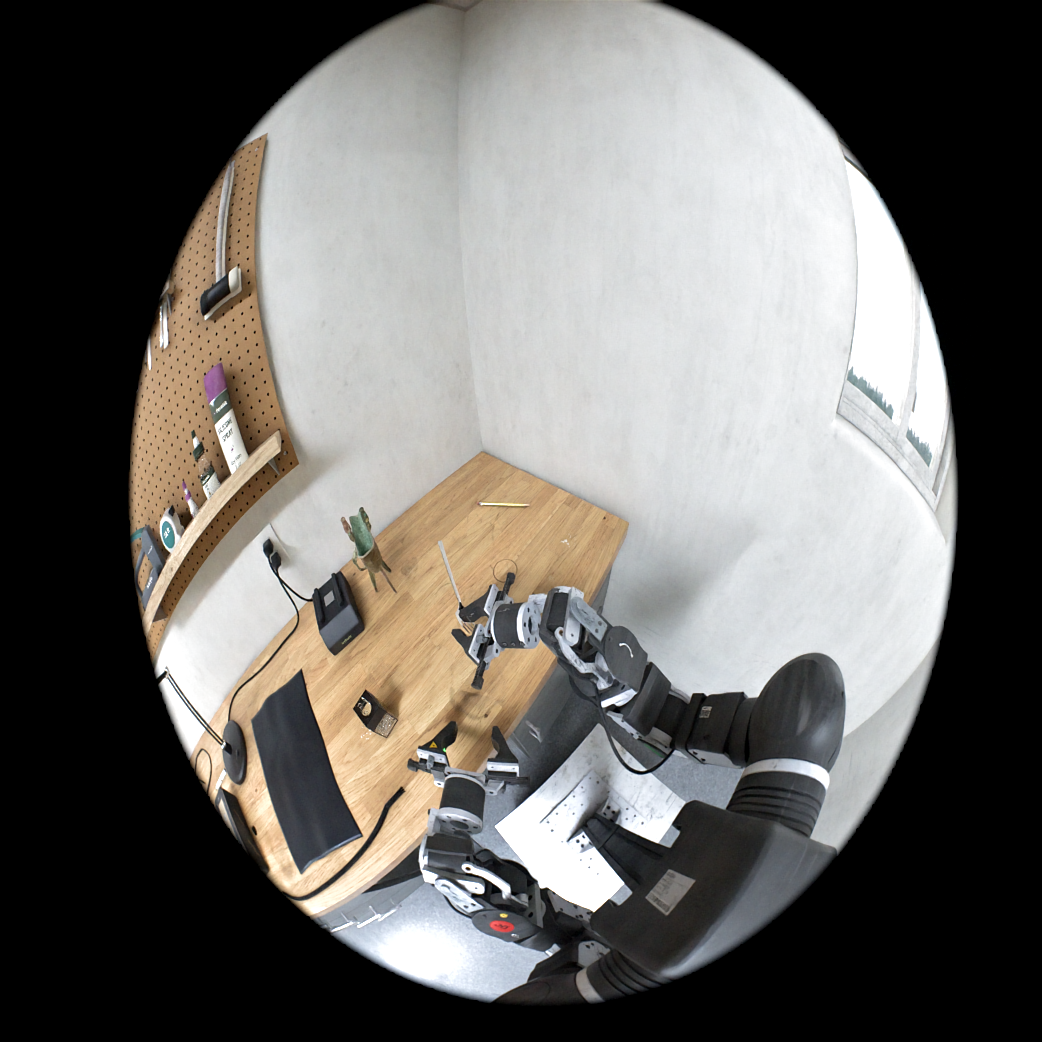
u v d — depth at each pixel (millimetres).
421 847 122
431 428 776
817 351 243
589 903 252
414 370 659
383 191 353
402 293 539
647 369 504
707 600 645
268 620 383
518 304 619
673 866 74
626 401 570
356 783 237
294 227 215
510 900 98
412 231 478
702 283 349
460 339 758
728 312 343
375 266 443
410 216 451
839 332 188
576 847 394
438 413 781
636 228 368
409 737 329
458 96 299
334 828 147
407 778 275
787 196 140
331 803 184
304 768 206
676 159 240
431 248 548
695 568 633
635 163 288
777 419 357
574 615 289
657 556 704
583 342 567
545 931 71
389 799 234
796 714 94
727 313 345
